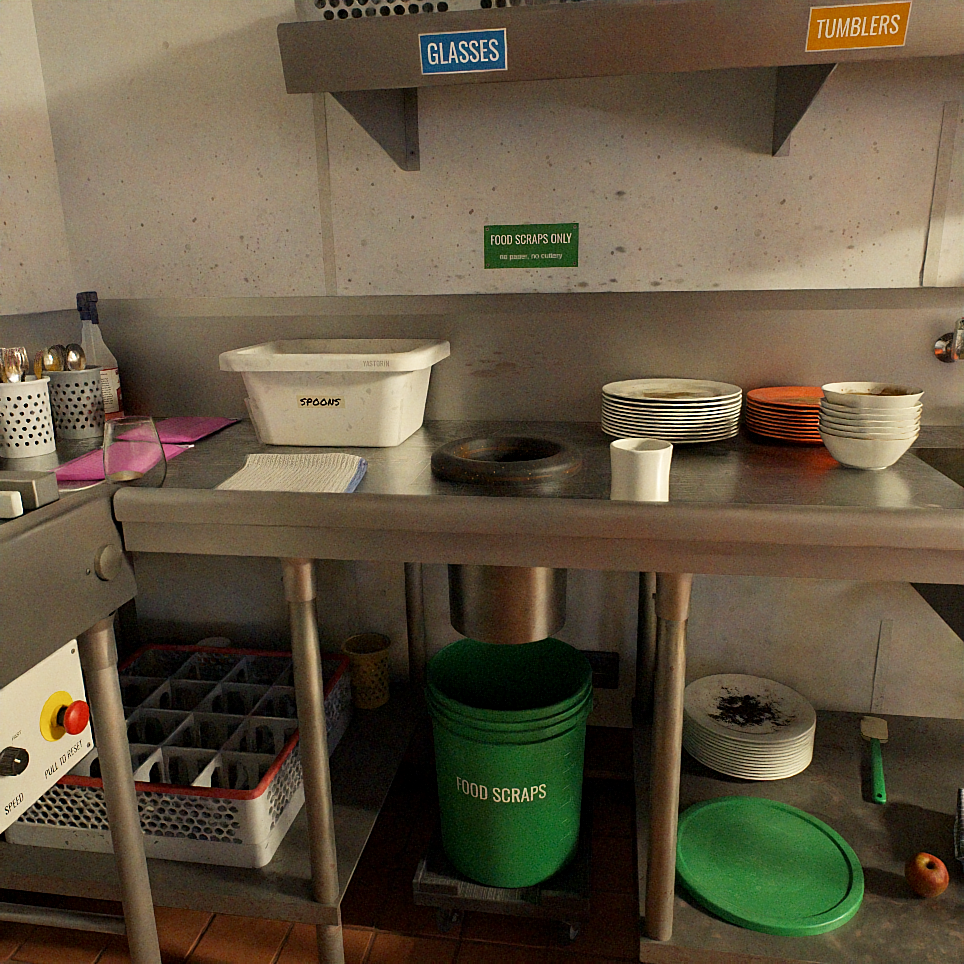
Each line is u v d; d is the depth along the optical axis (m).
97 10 1.696
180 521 1.078
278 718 1.571
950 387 1.600
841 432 1.272
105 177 1.788
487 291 1.719
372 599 1.957
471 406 1.766
